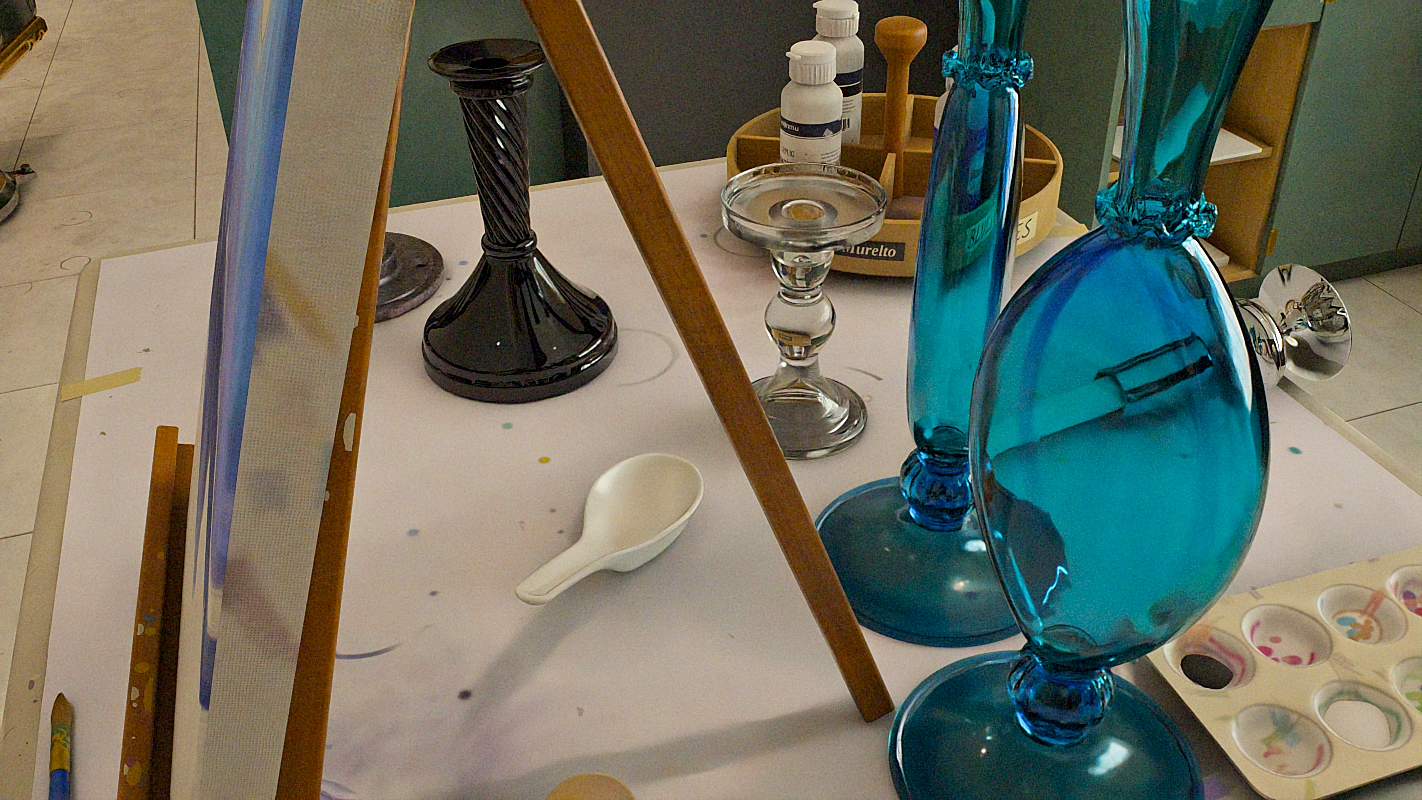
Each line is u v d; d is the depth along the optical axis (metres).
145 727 0.450
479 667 0.588
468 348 0.774
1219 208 2.315
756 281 0.904
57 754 0.533
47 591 0.635
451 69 0.702
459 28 2.177
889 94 0.925
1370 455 0.718
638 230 0.387
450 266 0.931
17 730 0.557
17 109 3.378
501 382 0.768
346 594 0.631
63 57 3.754
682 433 0.746
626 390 0.786
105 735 0.553
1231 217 2.288
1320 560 0.641
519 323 0.773
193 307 0.885
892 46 0.892
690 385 0.790
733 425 0.439
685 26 2.103
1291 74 2.073
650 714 0.562
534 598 0.529
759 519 0.678
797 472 0.712
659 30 2.091
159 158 3.051
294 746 0.308
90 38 3.913
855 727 0.554
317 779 0.312
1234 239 2.292
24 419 2.091
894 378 0.794
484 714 0.563
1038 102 2.169
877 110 1.064
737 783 0.529
